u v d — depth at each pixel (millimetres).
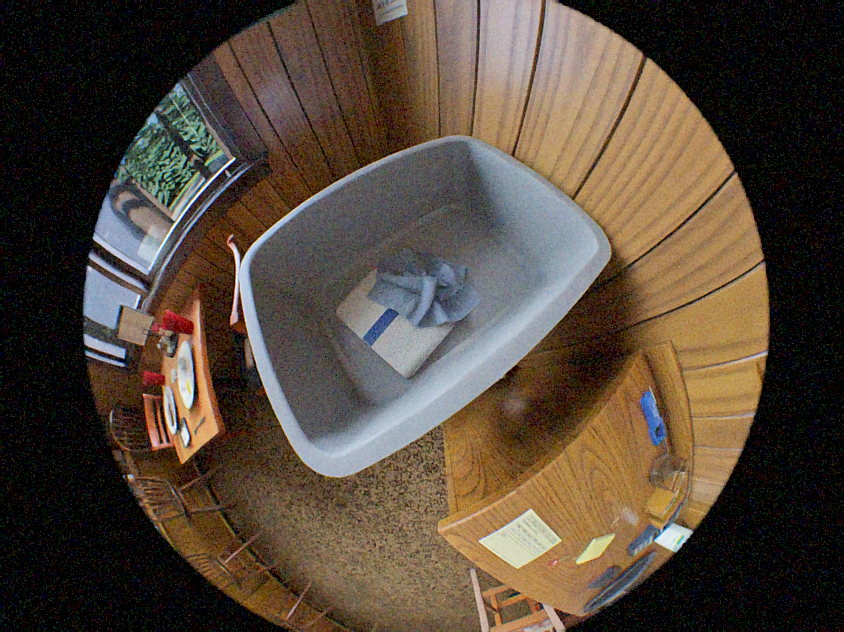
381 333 353
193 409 374
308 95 327
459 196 426
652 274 181
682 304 135
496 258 403
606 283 293
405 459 976
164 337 416
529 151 266
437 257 406
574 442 209
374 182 296
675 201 85
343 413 254
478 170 337
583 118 129
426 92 315
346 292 400
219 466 809
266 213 665
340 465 154
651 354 211
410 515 850
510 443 360
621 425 201
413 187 352
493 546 161
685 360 142
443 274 372
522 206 312
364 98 456
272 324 234
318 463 154
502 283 385
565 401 356
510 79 156
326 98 379
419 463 965
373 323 360
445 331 351
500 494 207
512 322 247
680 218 89
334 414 237
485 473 305
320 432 189
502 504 191
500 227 396
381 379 346
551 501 181
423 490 908
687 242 94
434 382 240
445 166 345
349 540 764
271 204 648
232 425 1035
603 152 148
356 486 923
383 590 532
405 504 879
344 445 180
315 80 281
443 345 358
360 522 828
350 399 298
